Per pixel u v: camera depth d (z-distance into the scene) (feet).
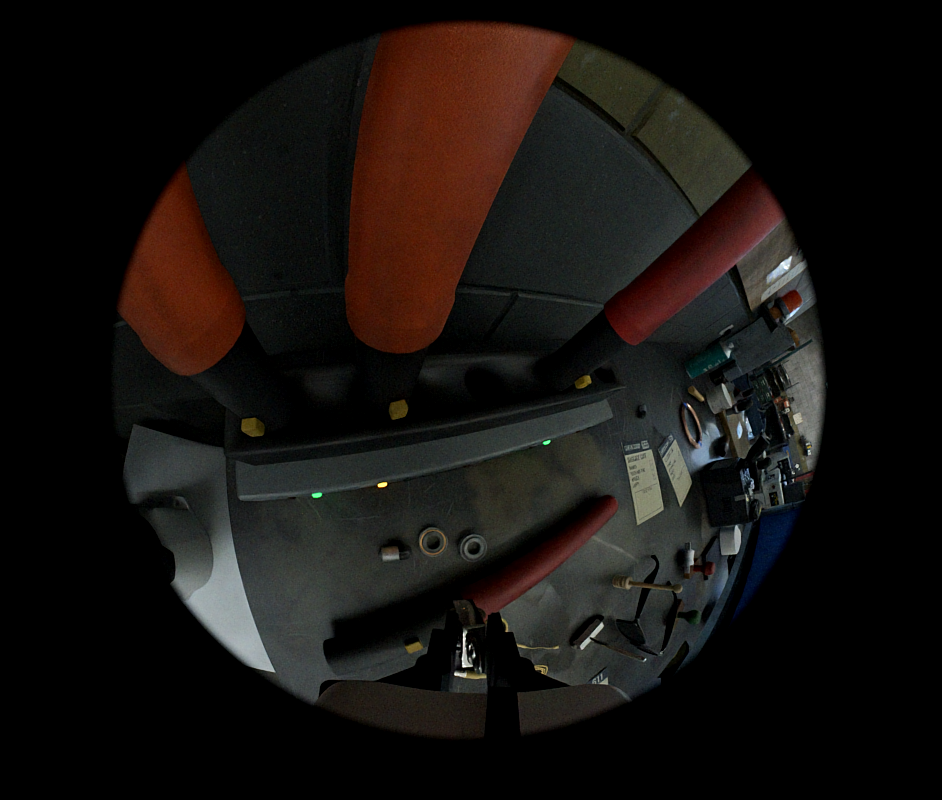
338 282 0.644
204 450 0.866
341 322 0.790
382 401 0.447
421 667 0.190
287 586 0.480
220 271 0.167
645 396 1.531
